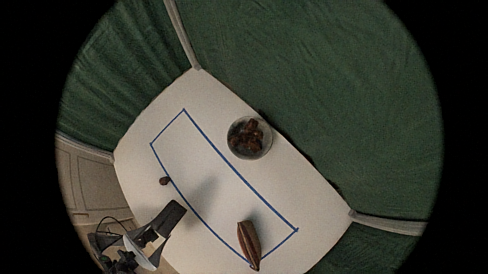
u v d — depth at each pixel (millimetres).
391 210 217
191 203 531
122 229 806
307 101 344
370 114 188
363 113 202
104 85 313
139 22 245
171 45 522
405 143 121
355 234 386
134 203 514
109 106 414
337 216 494
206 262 440
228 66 514
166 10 297
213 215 518
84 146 300
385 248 160
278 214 516
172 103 683
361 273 163
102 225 604
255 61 374
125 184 543
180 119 650
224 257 454
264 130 578
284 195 539
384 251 153
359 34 98
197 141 613
